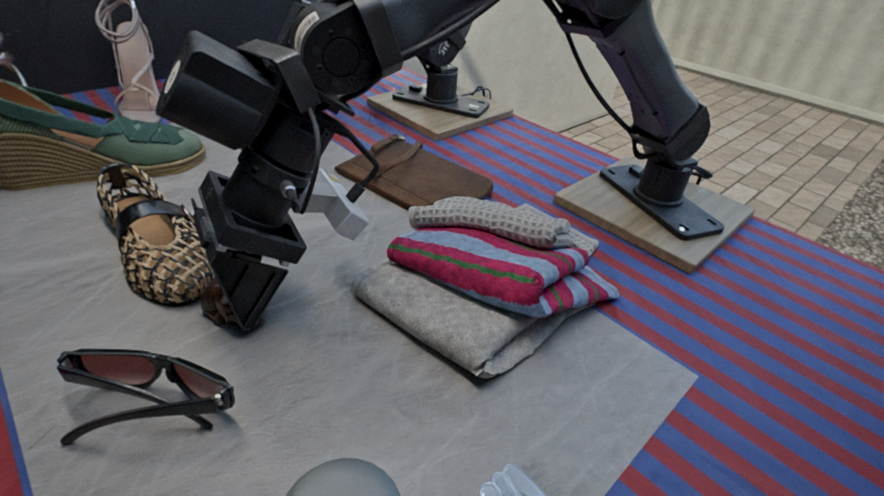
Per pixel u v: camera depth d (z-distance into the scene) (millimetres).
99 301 483
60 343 438
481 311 460
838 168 2712
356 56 373
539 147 858
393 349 460
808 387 458
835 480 383
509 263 456
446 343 434
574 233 638
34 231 566
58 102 651
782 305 553
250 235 384
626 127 623
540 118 2652
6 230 564
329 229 611
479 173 762
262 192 395
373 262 563
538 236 493
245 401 403
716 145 2858
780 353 492
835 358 491
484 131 899
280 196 403
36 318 460
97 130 631
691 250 601
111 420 351
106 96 909
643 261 603
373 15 351
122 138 649
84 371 368
